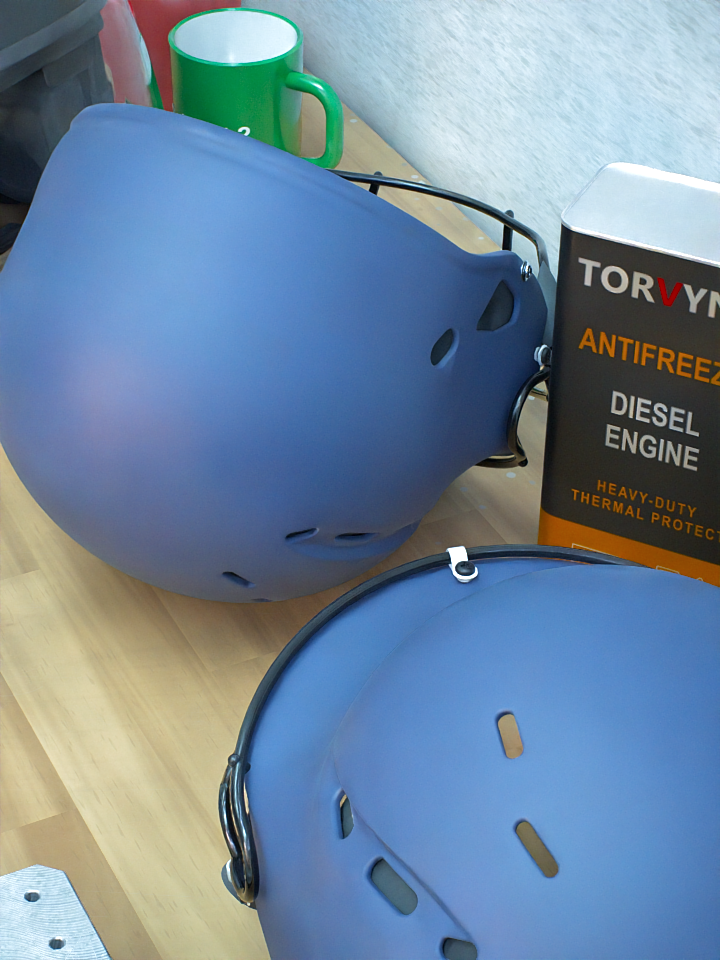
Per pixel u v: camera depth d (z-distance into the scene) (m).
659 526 1.013
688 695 0.689
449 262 0.930
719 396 0.961
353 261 0.900
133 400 0.893
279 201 0.893
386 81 1.408
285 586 0.965
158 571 0.955
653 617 0.717
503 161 1.294
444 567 0.866
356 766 0.721
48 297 0.912
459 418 0.967
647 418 0.984
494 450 1.018
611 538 1.029
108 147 0.920
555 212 1.254
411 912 0.690
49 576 1.059
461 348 0.948
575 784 0.671
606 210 0.964
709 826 0.663
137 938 0.876
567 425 1.006
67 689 0.994
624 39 1.141
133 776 0.950
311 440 0.903
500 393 0.995
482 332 0.963
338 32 1.455
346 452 0.913
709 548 1.007
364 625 0.840
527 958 0.658
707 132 1.094
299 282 0.894
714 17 1.063
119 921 0.883
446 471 0.978
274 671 0.820
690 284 0.937
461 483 1.124
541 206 1.267
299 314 0.894
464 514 1.103
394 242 0.909
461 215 1.344
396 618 0.842
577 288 0.964
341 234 0.898
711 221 0.957
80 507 0.936
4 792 0.941
